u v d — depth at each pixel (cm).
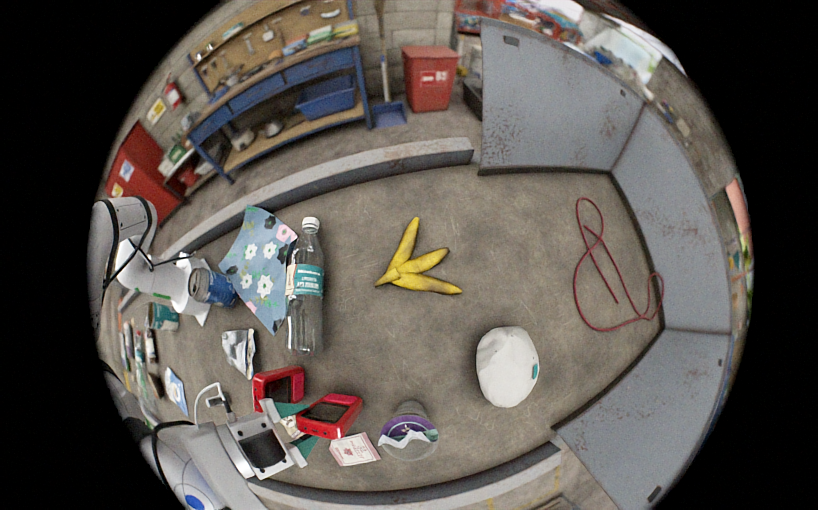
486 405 28.3
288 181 34.3
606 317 32.2
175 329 27.1
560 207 38.8
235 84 67.1
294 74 76.5
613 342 30.7
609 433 17.2
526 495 73.2
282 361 29.2
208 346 28.2
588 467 13.7
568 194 40.1
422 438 17.9
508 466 23.7
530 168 39.5
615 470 9.6
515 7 168.3
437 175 39.6
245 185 135.8
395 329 31.6
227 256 33.8
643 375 22.8
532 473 20.4
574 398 27.9
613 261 35.3
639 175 33.4
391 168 37.8
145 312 26.7
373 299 32.8
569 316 32.4
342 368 29.6
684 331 21.3
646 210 34.0
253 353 27.7
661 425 9.3
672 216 25.6
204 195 135.9
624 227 38.8
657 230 31.5
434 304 32.8
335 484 22.5
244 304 31.5
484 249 35.4
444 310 32.5
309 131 129.7
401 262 33.5
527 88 25.1
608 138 33.2
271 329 30.5
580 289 33.8
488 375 23.6
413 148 36.4
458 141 37.4
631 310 32.5
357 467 24.3
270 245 34.8
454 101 166.1
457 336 31.5
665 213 27.9
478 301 33.0
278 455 10.8
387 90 142.7
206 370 26.5
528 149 35.6
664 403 12.5
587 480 68.6
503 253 35.3
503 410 28.0
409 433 18.3
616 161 39.4
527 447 25.5
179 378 23.9
